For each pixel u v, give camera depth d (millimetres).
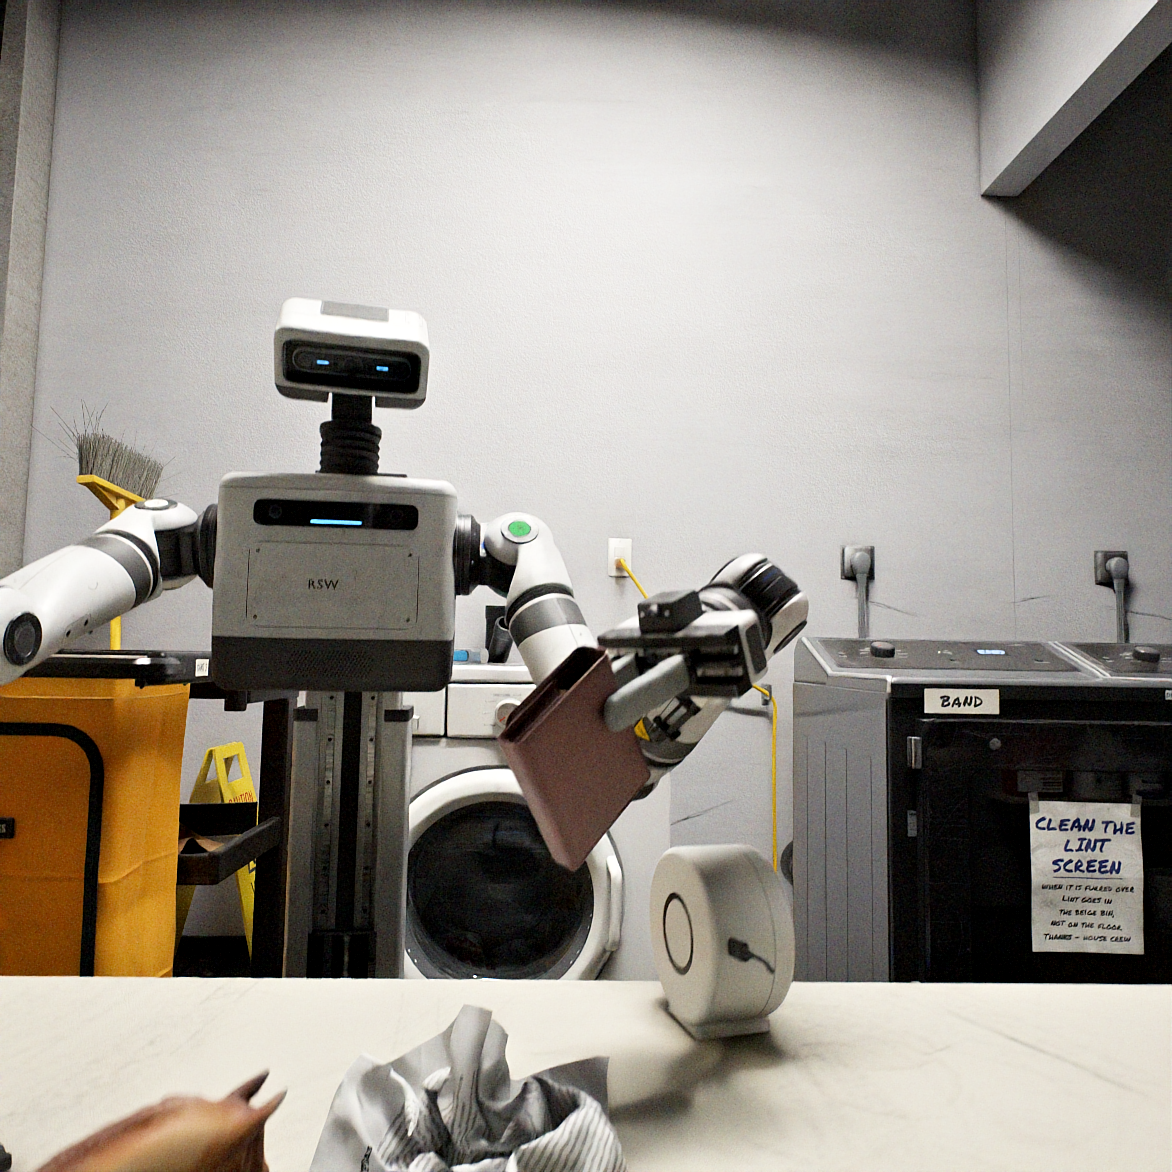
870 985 691
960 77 2666
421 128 2603
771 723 2486
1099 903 1595
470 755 1672
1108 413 2590
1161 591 2551
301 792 1182
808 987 684
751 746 2479
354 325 1045
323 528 1018
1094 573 2549
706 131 2628
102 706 1321
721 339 2576
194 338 2531
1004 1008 649
